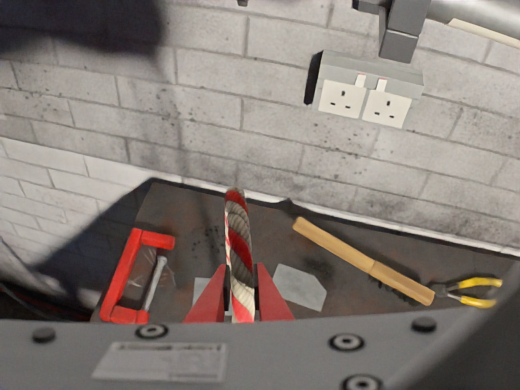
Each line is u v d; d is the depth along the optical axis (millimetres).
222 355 95
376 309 758
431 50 596
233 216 235
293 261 810
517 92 605
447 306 767
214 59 692
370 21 587
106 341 102
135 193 1001
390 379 83
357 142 753
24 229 1269
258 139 799
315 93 650
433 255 835
